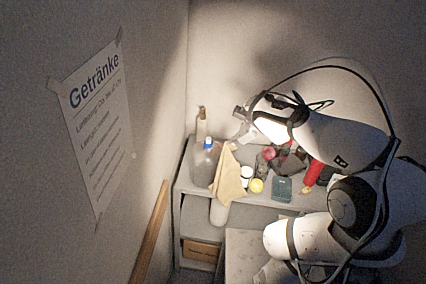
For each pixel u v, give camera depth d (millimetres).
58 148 357
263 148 1467
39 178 326
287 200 1177
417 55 1099
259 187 1189
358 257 510
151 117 792
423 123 1287
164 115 958
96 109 446
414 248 1521
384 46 1096
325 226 618
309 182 1256
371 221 437
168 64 904
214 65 1261
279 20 1094
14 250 301
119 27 488
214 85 1327
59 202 377
